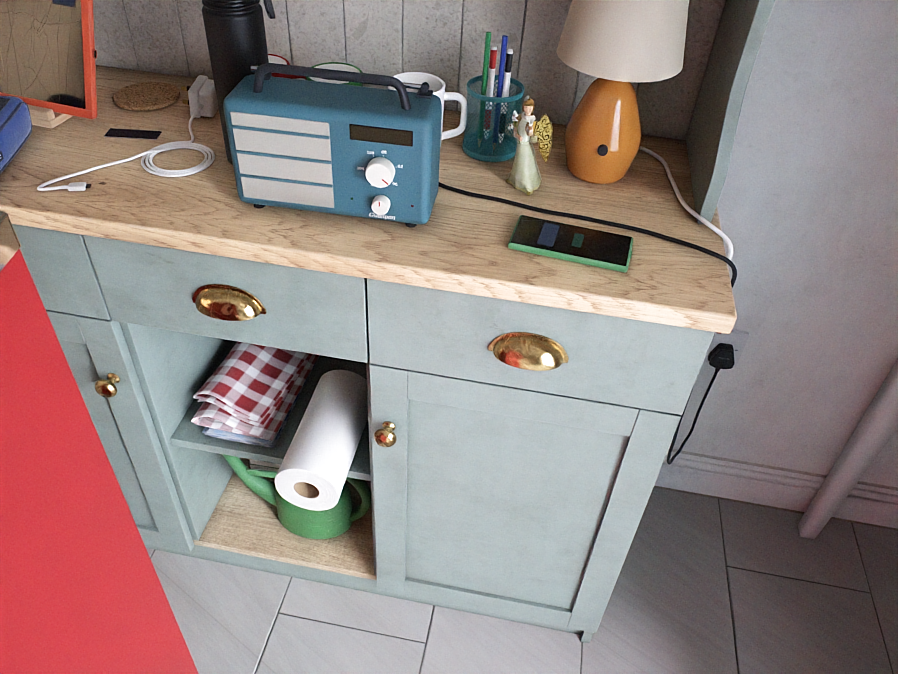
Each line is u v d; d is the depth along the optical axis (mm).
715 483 1676
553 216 954
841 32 1031
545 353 900
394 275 866
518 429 1038
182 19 1159
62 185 941
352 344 976
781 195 1206
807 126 1125
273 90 854
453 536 1248
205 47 1183
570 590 1292
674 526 1642
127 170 987
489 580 1320
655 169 1064
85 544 560
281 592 1476
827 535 1644
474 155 1055
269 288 937
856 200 1188
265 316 971
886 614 1506
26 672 485
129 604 649
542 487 1115
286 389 1309
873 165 1146
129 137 1055
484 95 1016
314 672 1360
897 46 1029
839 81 1074
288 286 928
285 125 838
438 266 858
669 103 1105
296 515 1413
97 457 572
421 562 1322
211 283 950
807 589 1540
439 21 1088
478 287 854
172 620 763
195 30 1167
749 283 1329
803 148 1148
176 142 1046
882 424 1370
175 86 1195
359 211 903
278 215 923
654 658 1413
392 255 870
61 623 529
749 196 1218
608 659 1407
